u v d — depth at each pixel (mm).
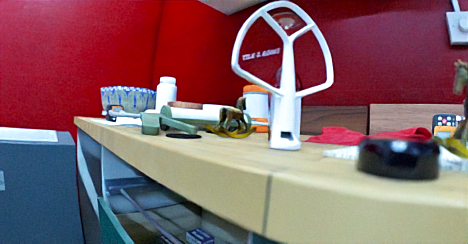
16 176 419
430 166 77
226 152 180
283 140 219
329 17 614
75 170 566
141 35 1410
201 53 1085
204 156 152
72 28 1048
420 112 363
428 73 402
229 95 917
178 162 172
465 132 87
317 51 645
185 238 704
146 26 1433
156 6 1476
